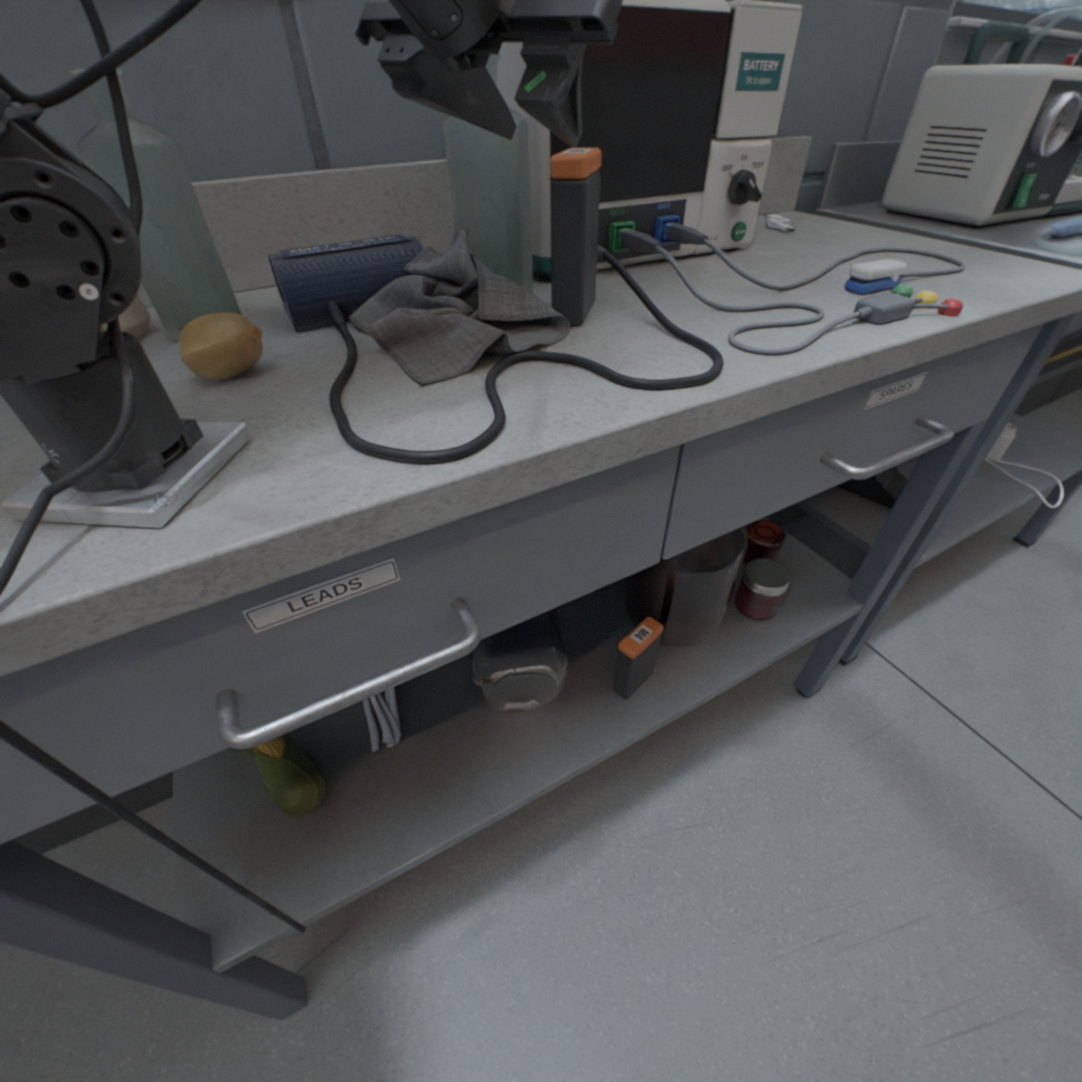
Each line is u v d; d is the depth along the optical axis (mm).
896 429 521
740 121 524
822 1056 693
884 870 863
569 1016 734
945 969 759
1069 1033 696
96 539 239
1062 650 1188
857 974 760
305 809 620
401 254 451
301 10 457
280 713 333
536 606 399
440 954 793
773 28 483
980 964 761
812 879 857
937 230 715
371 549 291
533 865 885
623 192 509
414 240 464
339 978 771
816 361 373
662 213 543
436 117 556
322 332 441
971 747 1020
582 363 367
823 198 834
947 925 801
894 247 638
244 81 469
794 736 1050
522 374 365
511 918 828
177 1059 701
